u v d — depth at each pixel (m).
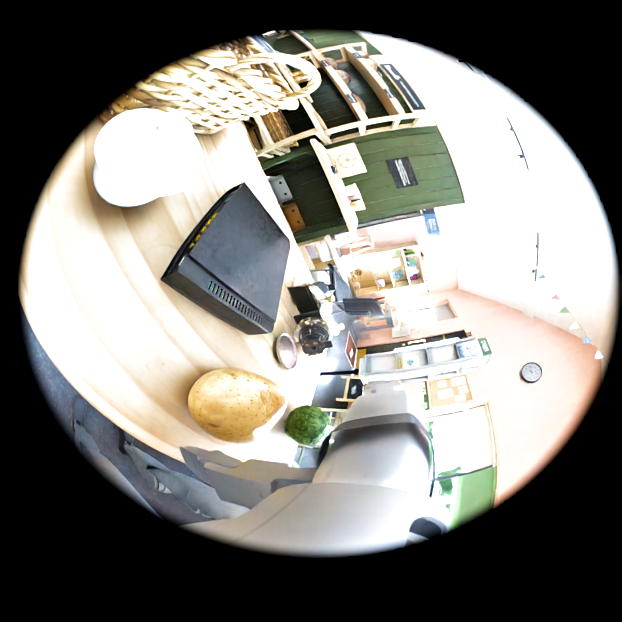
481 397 1.997
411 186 1.497
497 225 2.675
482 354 1.224
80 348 0.062
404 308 4.710
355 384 2.672
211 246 0.158
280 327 0.294
